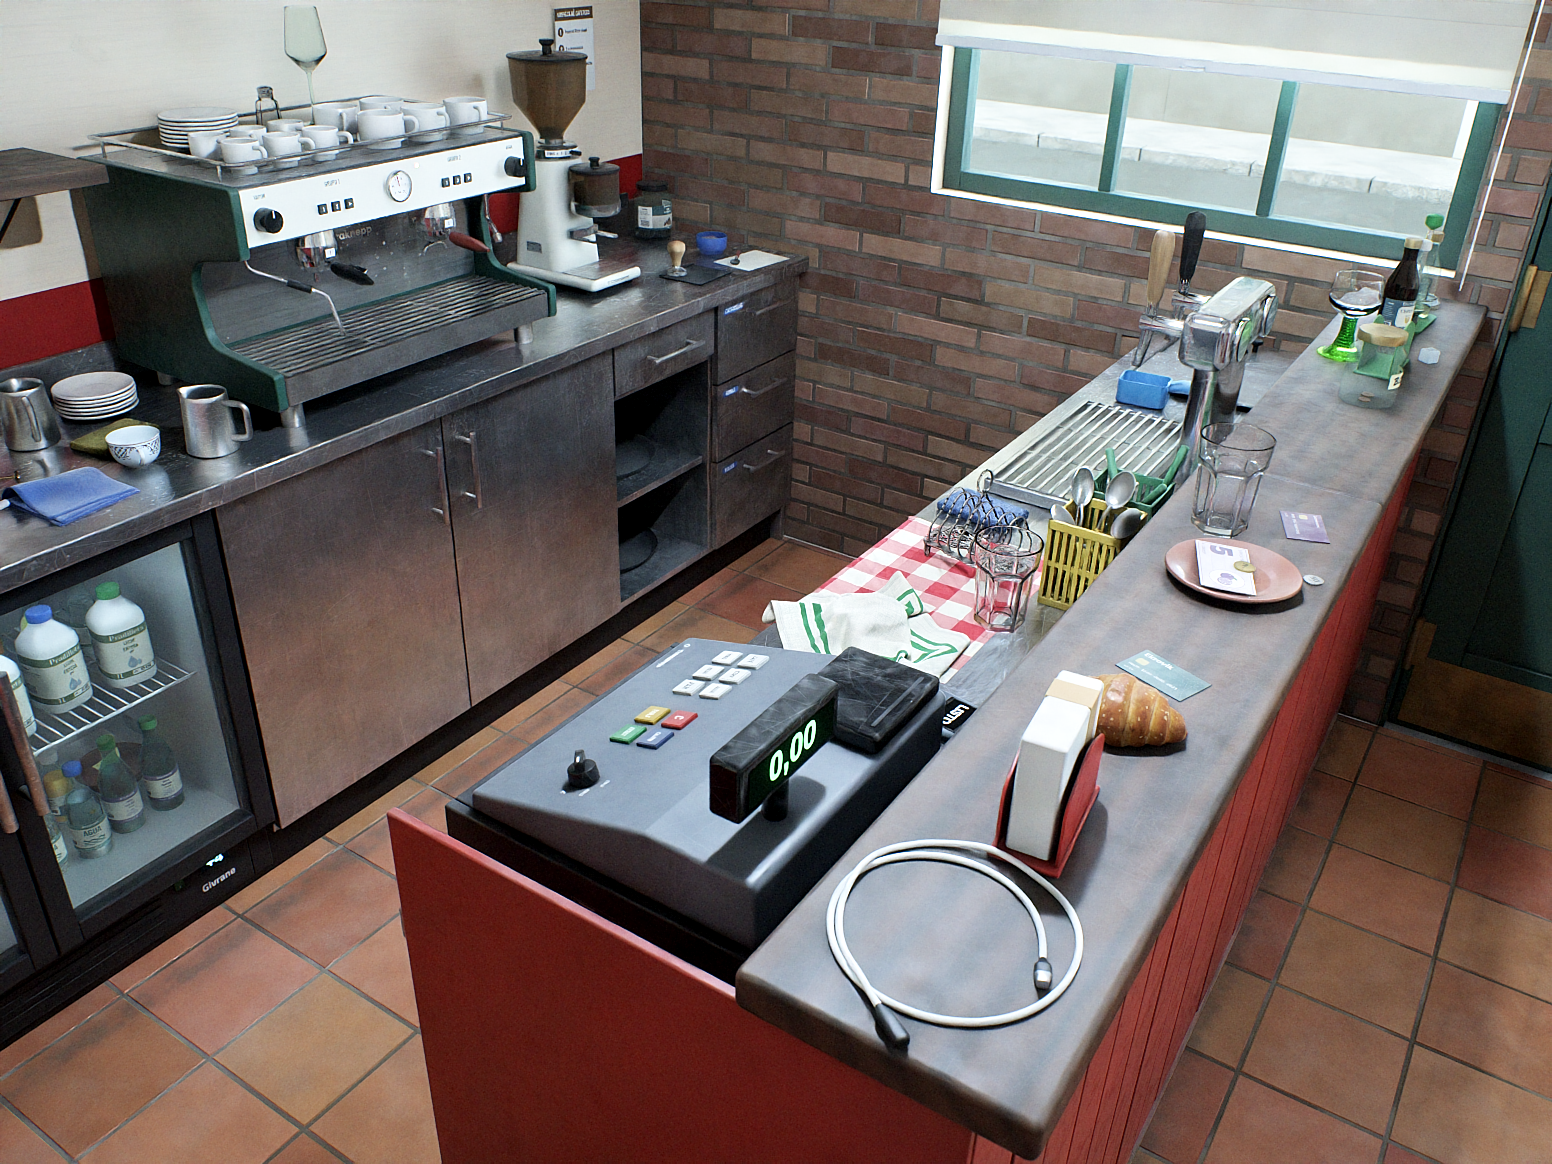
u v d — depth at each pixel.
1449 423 2.799
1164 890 1.058
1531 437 2.730
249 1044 2.210
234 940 2.423
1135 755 1.223
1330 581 1.547
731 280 3.277
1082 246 3.102
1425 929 2.542
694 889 1.092
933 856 1.081
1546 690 2.921
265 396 2.263
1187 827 1.130
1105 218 3.058
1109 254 3.070
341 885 2.564
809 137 3.392
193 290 2.258
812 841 1.120
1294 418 2.029
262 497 2.237
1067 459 2.301
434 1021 1.293
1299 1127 2.122
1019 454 2.254
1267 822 2.238
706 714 1.294
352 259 2.559
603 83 3.491
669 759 1.219
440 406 2.496
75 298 2.428
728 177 3.583
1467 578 2.921
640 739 1.258
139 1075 2.144
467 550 2.728
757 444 3.629
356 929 2.459
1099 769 1.202
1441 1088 2.199
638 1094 1.130
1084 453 2.328
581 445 2.954
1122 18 2.821
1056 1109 0.873
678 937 1.115
